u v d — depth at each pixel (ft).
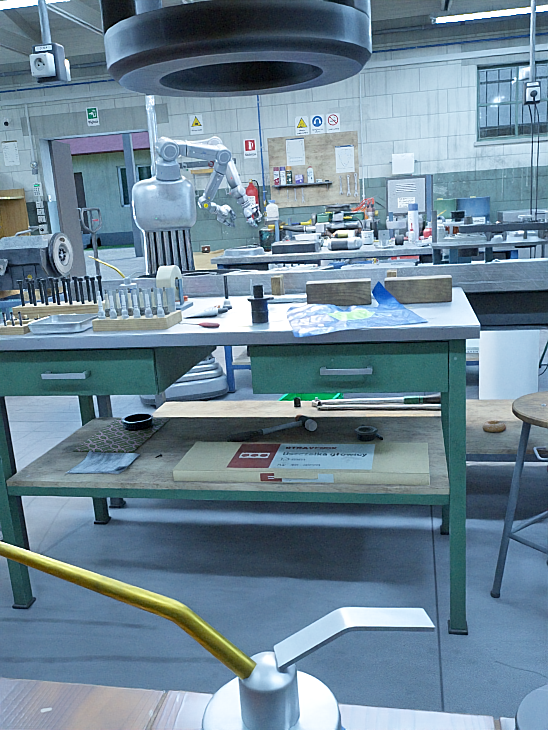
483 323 7.813
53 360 6.108
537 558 7.145
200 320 6.265
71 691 1.358
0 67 27.382
